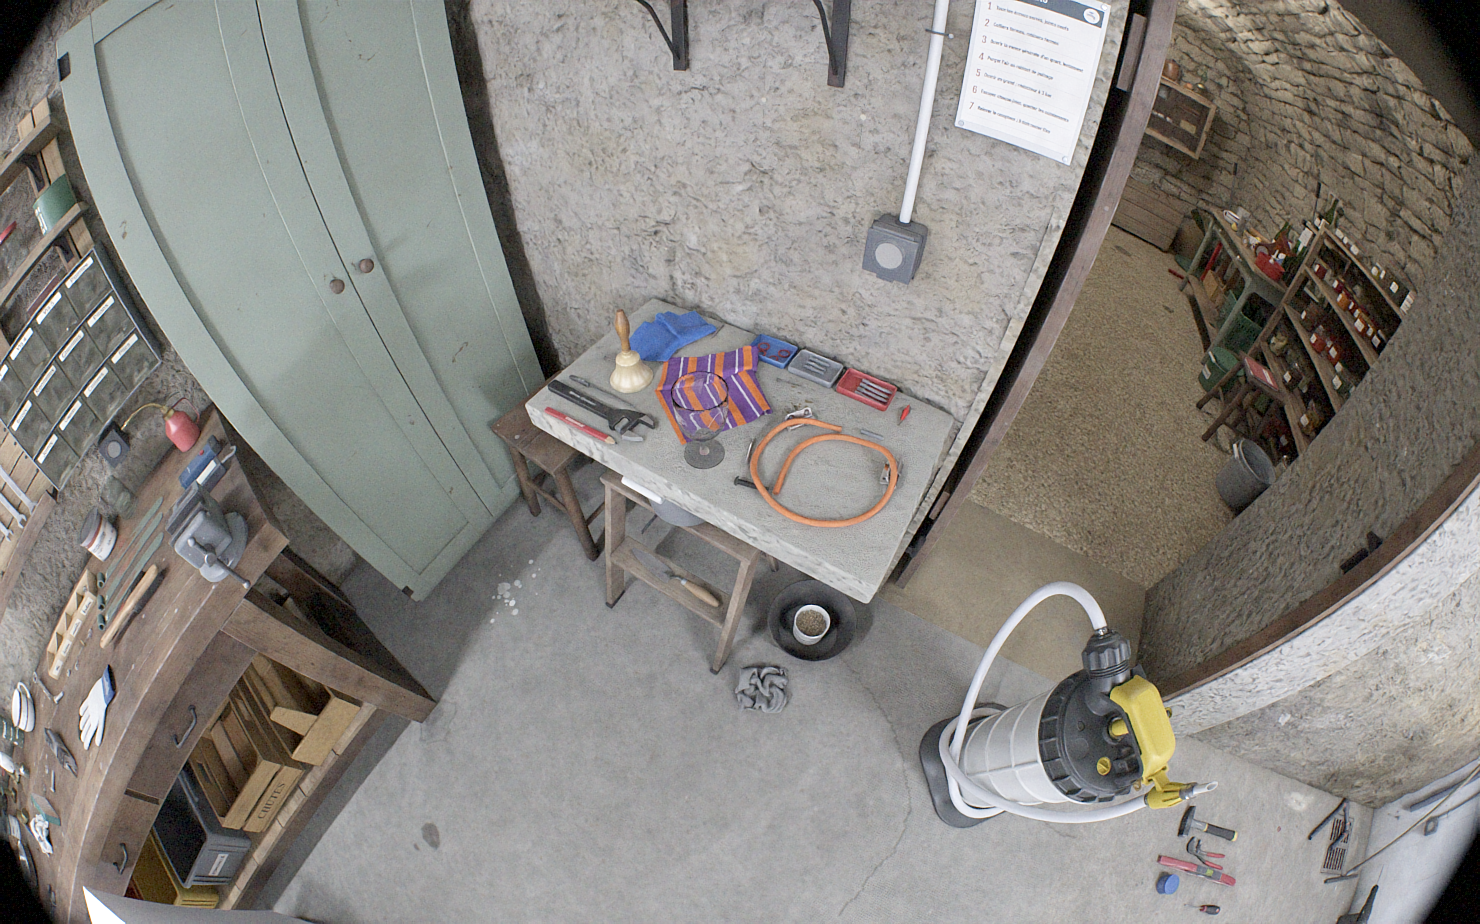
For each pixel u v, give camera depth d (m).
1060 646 1.363
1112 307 2.622
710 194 0.836
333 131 0.610
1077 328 2.431
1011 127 0.486
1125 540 1.594
